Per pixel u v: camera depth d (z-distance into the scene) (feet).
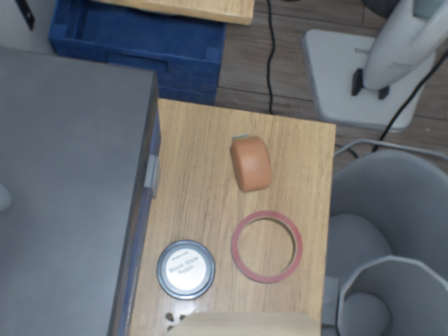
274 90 3.998
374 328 3.603
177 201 2.412
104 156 1.767
